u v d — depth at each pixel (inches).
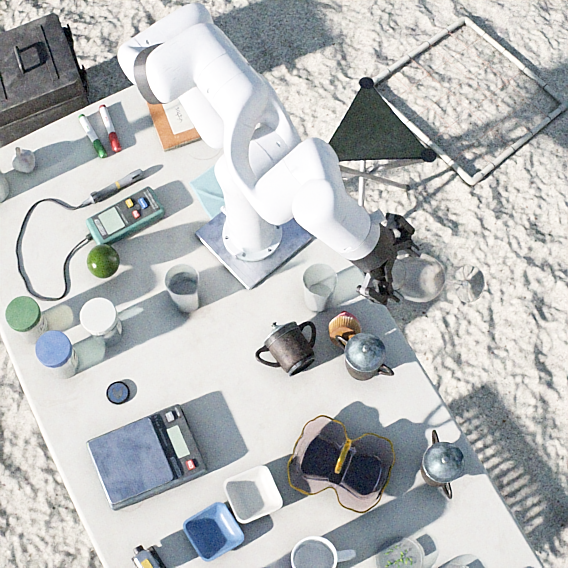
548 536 89.38
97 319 65.41
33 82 98.45
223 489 63.74
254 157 60.92
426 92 114.12
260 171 61.13
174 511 63.03
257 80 49.68
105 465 62.76
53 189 74.83
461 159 109.61
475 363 98.11
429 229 105.41
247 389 67.04
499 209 106.51
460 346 99.02
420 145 90.84
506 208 106.56
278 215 49.12
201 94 57.60
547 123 111.37
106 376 67.57
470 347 98.94
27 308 65.84
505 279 102.49
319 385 67.11
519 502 91.14
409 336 99.64
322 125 111.94
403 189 106.53
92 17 120.78
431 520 62.48
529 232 105.12
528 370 97.61
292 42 117.93
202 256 71.87
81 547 89.63
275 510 62.10
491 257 103.73
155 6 121.33
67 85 98.31
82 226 73.22
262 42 118.00
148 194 73.06
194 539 61.45
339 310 69.72
